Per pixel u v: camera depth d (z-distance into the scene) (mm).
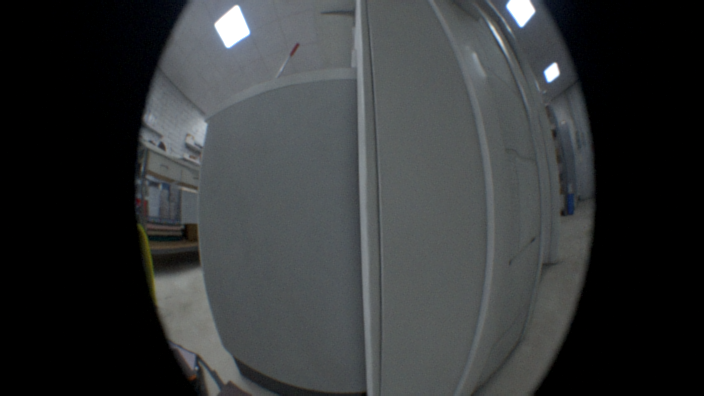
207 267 225
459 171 126
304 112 304
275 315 250
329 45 800
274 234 272
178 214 1193
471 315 114
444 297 113
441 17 149
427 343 106
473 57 156
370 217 119
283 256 270
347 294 277
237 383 131
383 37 134
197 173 858
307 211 285
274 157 287
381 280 115
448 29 143
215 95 1910
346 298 276
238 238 257
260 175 280
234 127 280
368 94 130
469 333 111
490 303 105
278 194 281
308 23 1566
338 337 263
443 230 119
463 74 142
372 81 133
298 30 1628
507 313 184
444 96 134
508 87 260
